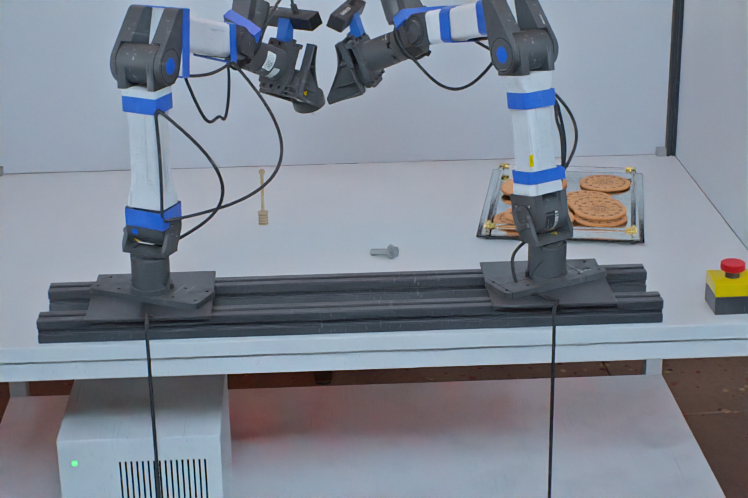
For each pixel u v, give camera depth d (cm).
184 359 251.8
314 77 281.2
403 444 323.4
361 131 333.7
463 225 298.5
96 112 329.6
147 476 281.5
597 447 320.7
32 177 330.9
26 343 250.4
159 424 283.6
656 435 325.1
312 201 313.2
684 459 315.3
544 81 249.9
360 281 262.1
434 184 321.9
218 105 330.2
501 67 249.1
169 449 279.8
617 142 337.2
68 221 304.5
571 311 252.1
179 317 247.7
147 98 243.5
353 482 308.9
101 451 279.3
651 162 333.2
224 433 293.6
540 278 255.3
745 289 254.7
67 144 331.8
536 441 323.6
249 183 324.6
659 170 328.0
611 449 319.8
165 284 253.9
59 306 261.2
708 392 395.8
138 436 279.3
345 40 277.1
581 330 252.1
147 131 245.7
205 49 256.9
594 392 344.5
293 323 251.4
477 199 312.6
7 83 326.5
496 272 263.0
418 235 293.8
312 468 314.5
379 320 251.9
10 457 321.0
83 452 279.2
